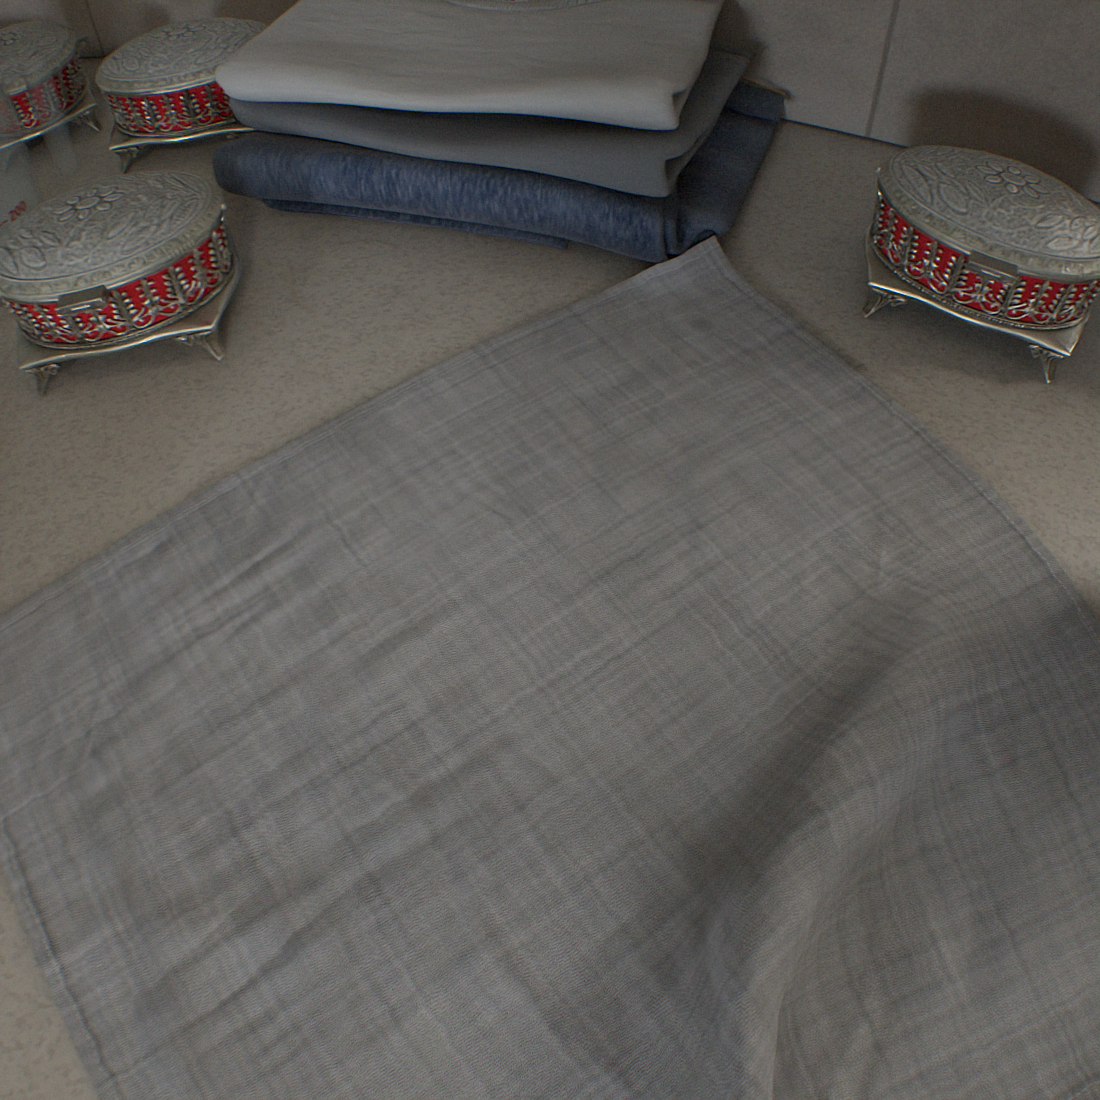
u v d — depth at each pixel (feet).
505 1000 0.831
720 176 1.483
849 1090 0.768
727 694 1.016
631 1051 0.789
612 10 1.475
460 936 0.867
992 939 0.844
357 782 0.962
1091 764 0.947
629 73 1.248
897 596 1.070
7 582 1.119
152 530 1.155
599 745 0.984
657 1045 0.778
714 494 1.175
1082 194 1.598
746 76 1.673
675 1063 0.752
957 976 0.825
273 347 1.357
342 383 1.307
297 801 0.949
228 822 0.934
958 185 1.193
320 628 1.069
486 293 1.414
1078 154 1.534
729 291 1.402
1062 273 1.152
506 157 1.310
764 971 0.724
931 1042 0.789
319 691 1.022
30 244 1.164
